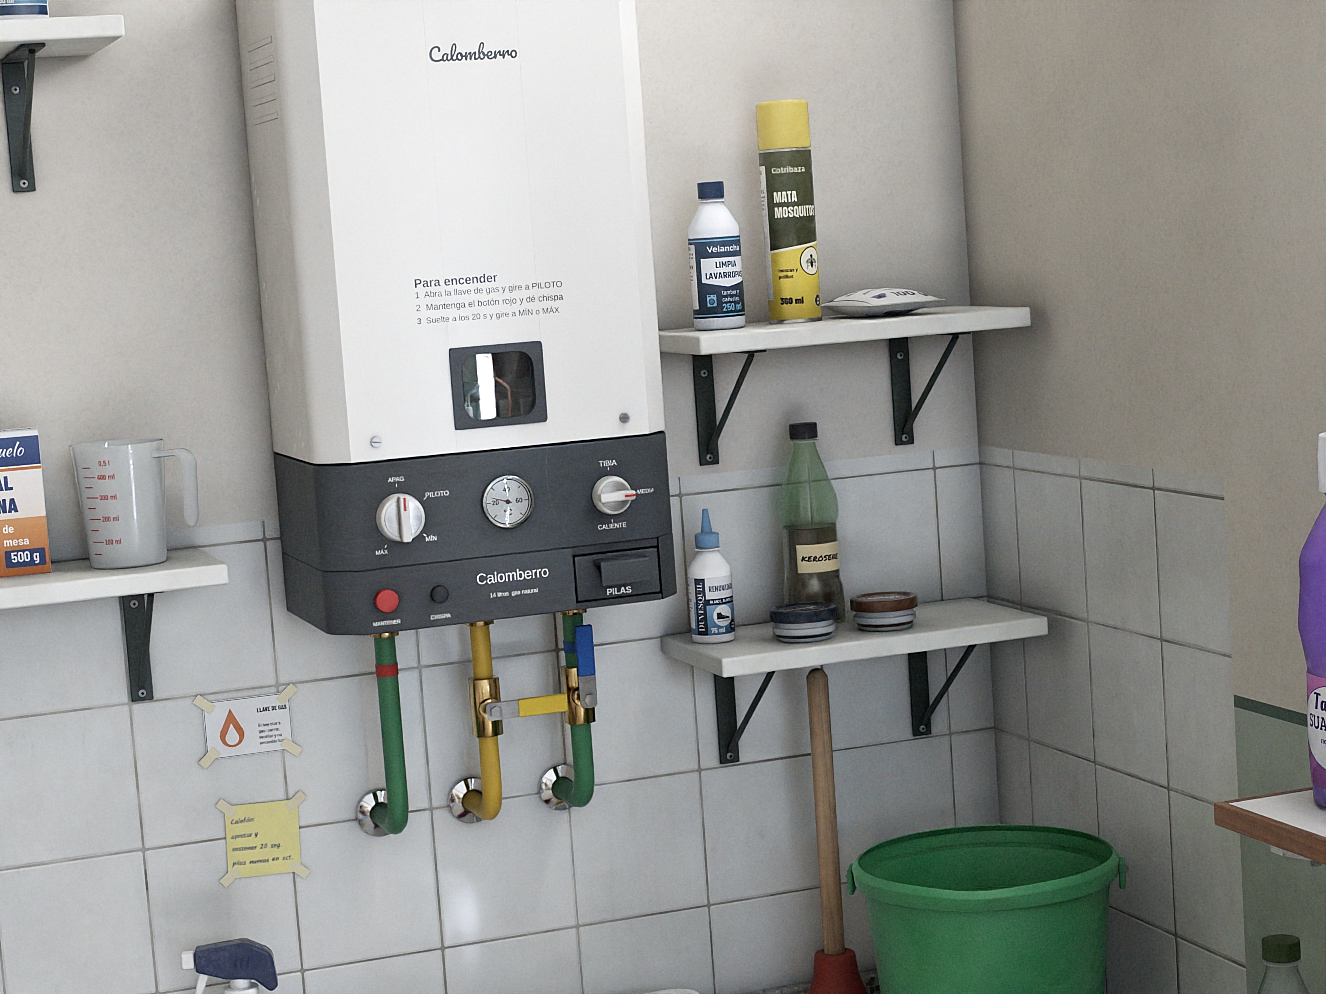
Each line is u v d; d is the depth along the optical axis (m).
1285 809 2.113
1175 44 2.502
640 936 2.897
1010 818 3.008
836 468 2.932
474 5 2.517
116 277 2.651
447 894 2.819
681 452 2.869
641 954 2.899
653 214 2.837
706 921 2.922
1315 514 2.360
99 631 2.673
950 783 3.010
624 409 2.599
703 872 2.916
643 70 2.821
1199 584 2.562
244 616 2.722
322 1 2.468
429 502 2.540
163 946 2.720
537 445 2.588
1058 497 2.819
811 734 2.836
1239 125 2.412
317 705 2.755
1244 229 2.422
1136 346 2.630
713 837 2.917
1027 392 2.862
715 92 2.850
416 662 2.788
